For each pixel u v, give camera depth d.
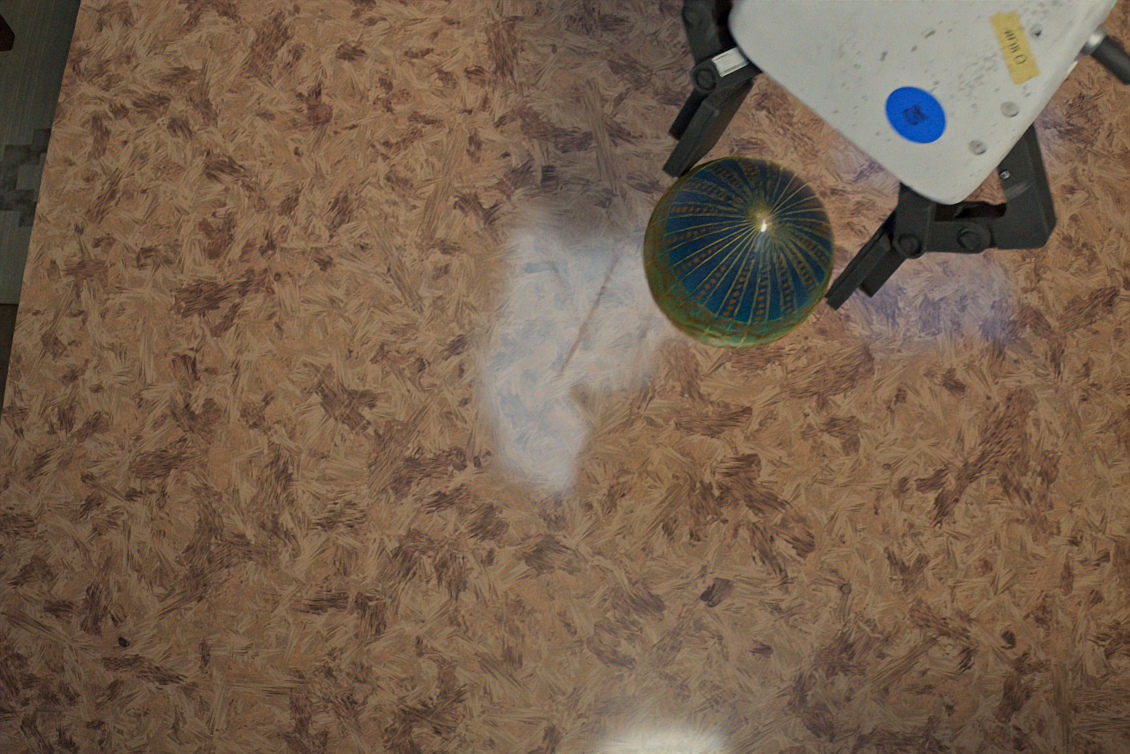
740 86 0.426
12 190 1.484
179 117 0.764
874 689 0.697
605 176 0.763
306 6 0.785
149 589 0.696
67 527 0.702
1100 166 0.778
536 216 0.756
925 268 0.757
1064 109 0.787
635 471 0.722
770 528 0.717
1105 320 0.753
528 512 0.714
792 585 0.709
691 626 0.702
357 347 0.733
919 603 0.709
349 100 0.770
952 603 0.709
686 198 0.422
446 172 0.761
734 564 0.711
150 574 0.698
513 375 0.733
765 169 0.418
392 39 0.781
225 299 0.738
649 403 0.731
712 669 0.697
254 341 0.732
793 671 0.698
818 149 0.773
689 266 0.418
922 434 0.732
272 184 0.755
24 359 0.725
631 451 0.725
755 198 0.404
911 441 0.731
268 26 0.781
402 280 0.744
